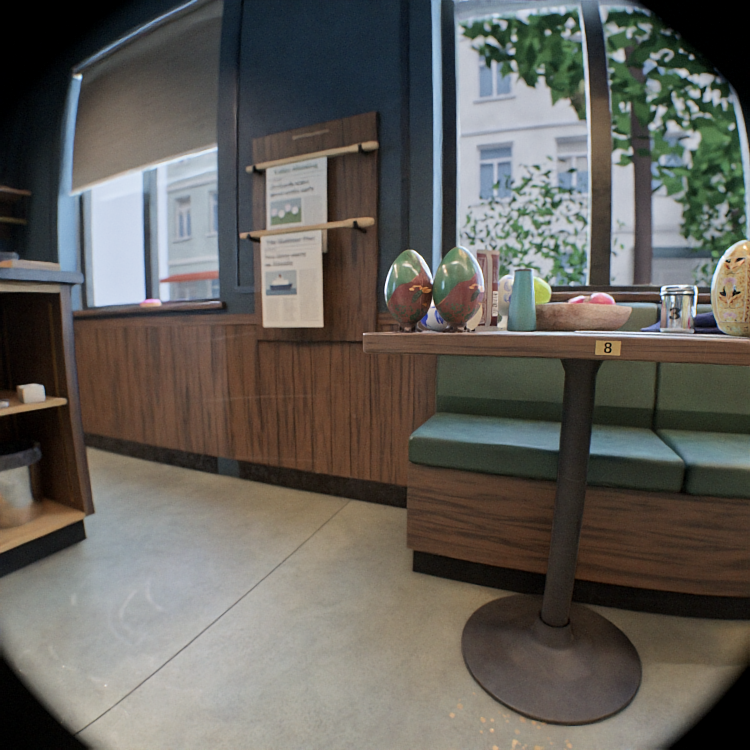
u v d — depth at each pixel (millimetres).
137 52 2017
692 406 1126
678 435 1082
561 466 815
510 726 701
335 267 1638
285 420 1851
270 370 1844
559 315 817
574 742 648
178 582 1154
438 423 1248
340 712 744
